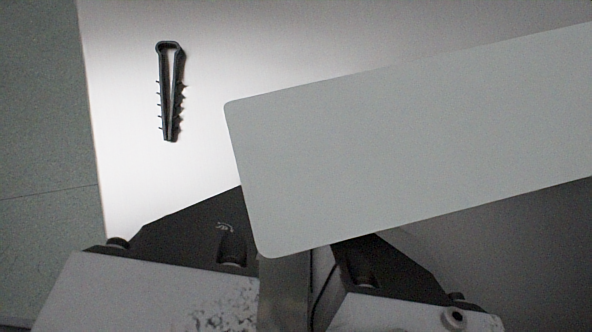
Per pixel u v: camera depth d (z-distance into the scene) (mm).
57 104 1107
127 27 217
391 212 117
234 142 112
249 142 113
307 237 115
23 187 1088
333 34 220
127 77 215
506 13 224
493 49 120
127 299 87
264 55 218
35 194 1088
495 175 120
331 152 115
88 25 216
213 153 213
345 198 116
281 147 114
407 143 117
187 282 94
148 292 89
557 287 214
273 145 113
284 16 220
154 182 211
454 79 118
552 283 214
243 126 112
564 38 122
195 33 218
